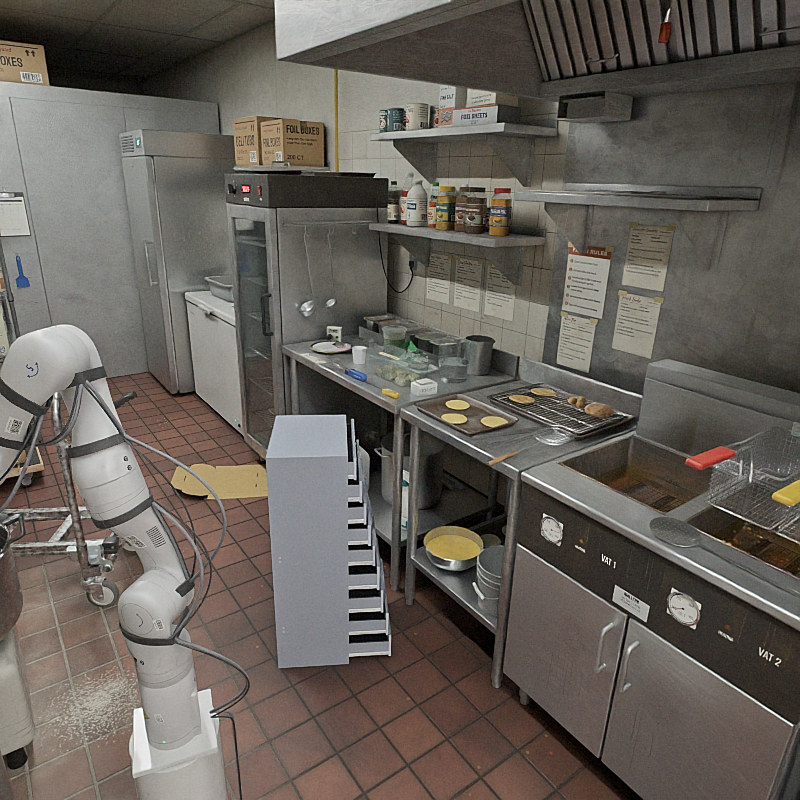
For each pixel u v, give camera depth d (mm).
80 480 881
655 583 1436
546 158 2405
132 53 5281
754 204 1773
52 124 4419
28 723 1748
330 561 2029
